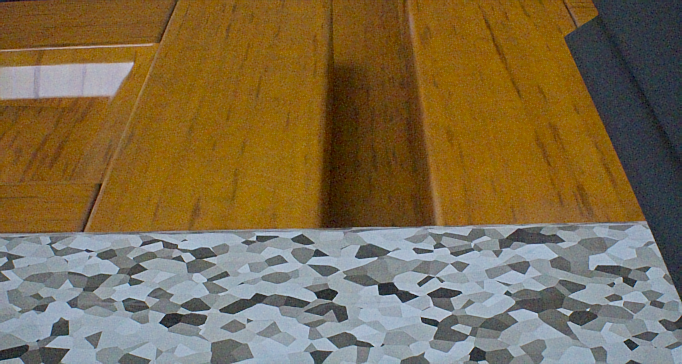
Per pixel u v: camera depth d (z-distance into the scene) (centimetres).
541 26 26.4
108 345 11.5
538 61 24.5
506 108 22.4
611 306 11.9
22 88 25.6
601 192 19.3
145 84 23.9
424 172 21.5
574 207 18.8
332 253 13.0
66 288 12.5
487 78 23.7
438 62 24.5
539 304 12.0
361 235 13.3
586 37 5.6
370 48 31.6
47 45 26.2
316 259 12.9
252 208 19.1
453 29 26.3
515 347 11.3
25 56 25.9
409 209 23.6
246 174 20.2
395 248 13.1
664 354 11.2
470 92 23.1
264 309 12.1
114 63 25.7
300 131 21.6
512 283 12.4
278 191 19.6
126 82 24.6
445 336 11.5
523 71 24.0
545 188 19.5
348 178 24.8
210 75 24.2
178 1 28.6
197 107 22.7
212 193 19.6
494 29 26.2
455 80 23.6
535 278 12.4
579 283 12.3
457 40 25.7
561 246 13.0
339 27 33.1
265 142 21.3
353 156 25.8
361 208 23.7
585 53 5.4
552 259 12.8
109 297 12.3
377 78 29.7
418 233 13.4
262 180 19.9
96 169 20.8
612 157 20.4
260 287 12.4
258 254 13.0
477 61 24.5
